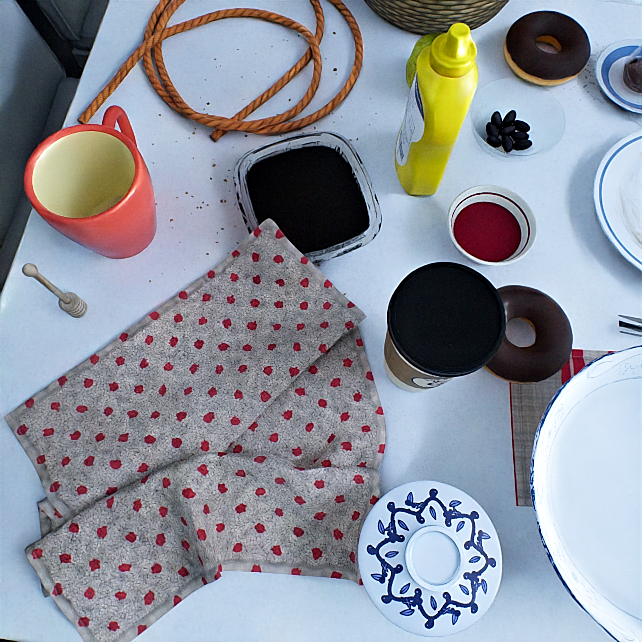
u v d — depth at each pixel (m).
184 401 0.526
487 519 0.454
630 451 0.520
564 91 0.673
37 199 0.492
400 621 0.428
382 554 0.438
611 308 0.582
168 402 0.530
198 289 0.576
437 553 0.431
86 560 0.475
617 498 0.507
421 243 0.604
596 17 0.713
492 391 0.552
